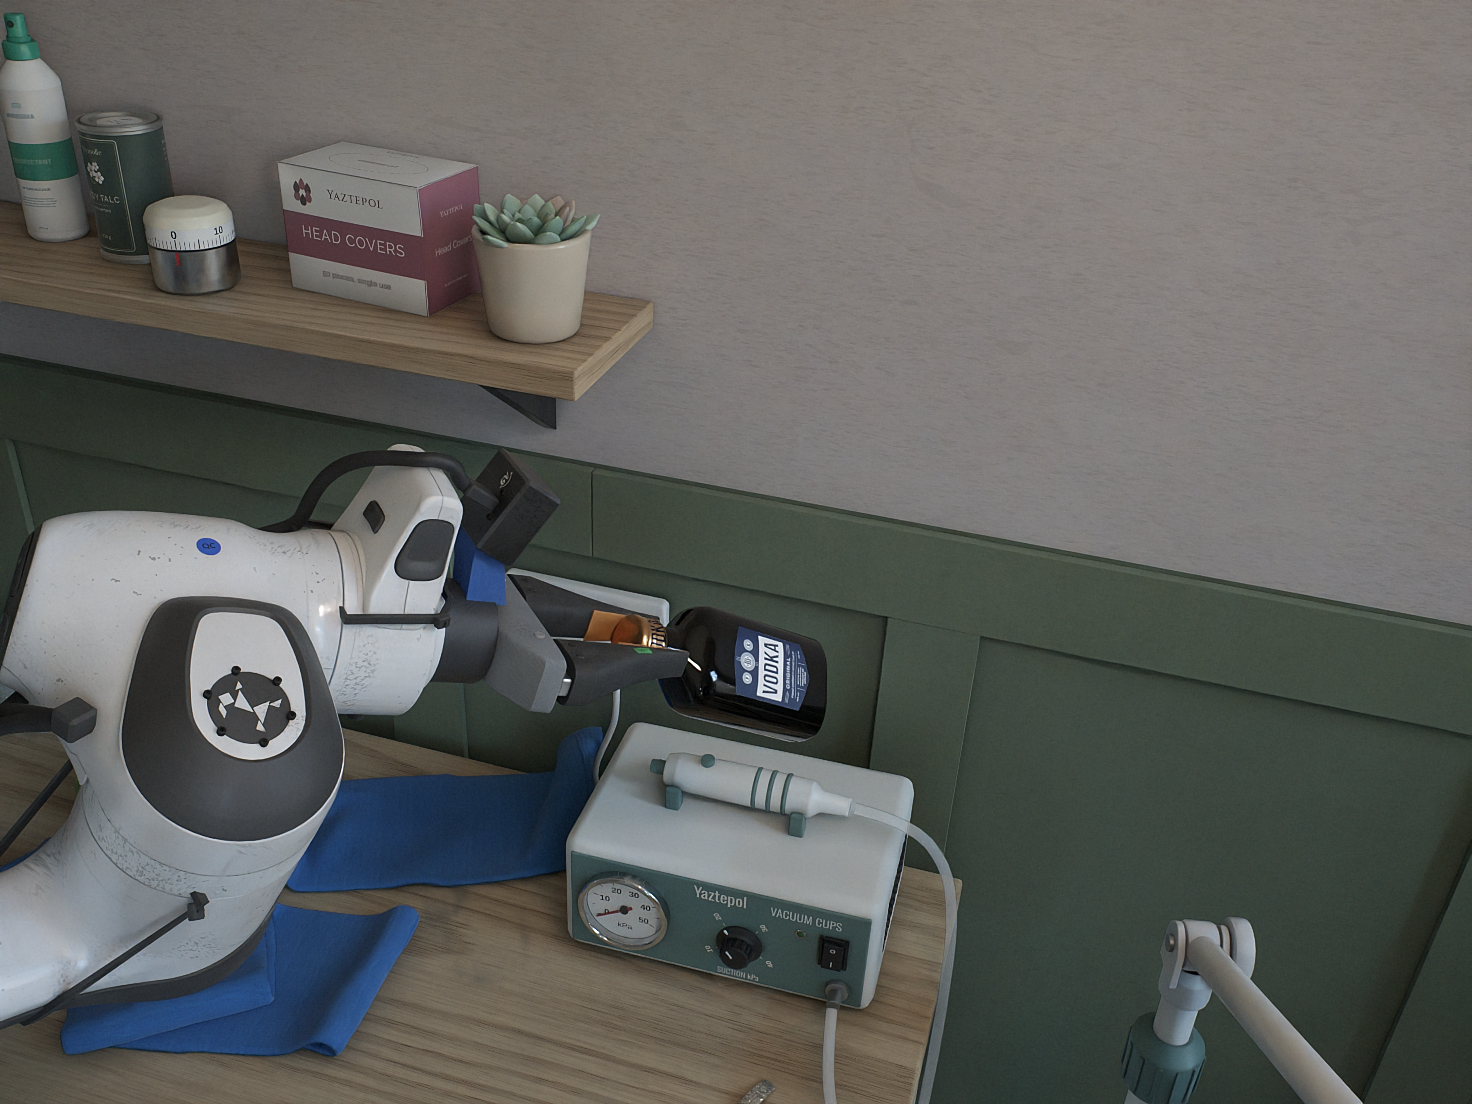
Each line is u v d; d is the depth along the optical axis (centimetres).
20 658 54.2
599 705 124.7
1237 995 78.2
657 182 98.7
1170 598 101.3
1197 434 95.7
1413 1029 113.8
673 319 103.6
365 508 63.8
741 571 111.7
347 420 117.6
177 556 57.3
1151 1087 92.9
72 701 52.1
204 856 51.9
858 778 109.6
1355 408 91.6
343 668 61.1
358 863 114.2
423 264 95.7
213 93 106.1
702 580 114.5
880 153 92.9
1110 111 87.2
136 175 101.6
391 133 103.2
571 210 93.6
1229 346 92.1
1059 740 111.6
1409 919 109.8
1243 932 87.6
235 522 61.0
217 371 119.3
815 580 110.0
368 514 63.3
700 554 112.1
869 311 98.6
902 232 95.1
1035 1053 129.5
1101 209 90.3
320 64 102.2
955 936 125.3
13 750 125.4
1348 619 98.0
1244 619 100.4
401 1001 102.4
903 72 89.9
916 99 90.5
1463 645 96.3
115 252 104.2
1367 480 93.7
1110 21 84.7
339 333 94.4
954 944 125.8
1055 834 116.3
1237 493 96.9
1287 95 83.8
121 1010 97.2
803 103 92.8
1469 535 93.4
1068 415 97.9
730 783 103.8
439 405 113.9
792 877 99.4
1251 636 100.9
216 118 107.1
